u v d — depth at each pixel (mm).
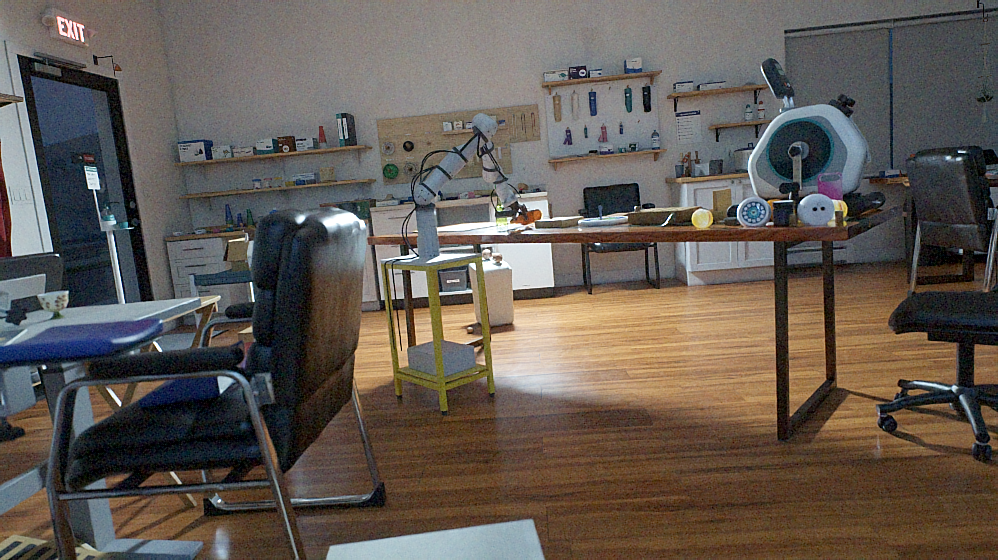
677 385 2880
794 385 2744
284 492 1387
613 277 5806
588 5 5502
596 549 1668
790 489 1882
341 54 5684
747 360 3152
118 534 1980
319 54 5695
